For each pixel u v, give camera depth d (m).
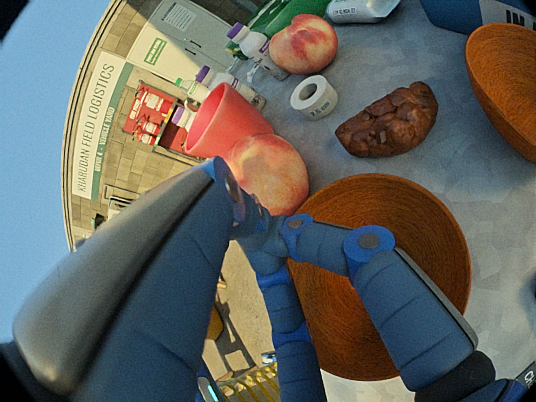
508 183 0.060
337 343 0.097
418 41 0.121
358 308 0.114
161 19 0.964
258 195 0.134
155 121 1.916
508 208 0.059
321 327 0.110
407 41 0.131
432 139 0.111
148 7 0.968
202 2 1.198
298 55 0.183
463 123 0.091
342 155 0.172
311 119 0.209
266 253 0.086
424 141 0.116
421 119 0.099
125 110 1.652
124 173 2.155
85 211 2.105
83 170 1.745
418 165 0.118
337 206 0.125
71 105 1.166
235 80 0.257
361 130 0.134
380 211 0.113
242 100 0.207
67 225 2.003
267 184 0.134
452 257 0.063
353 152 0.148
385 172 0.137
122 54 1.200
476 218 0.078
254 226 0.066
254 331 1.126
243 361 1.109
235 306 1.336
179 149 2.323
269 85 0.315
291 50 0.180
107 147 1.796
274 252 0.084
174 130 2.117
